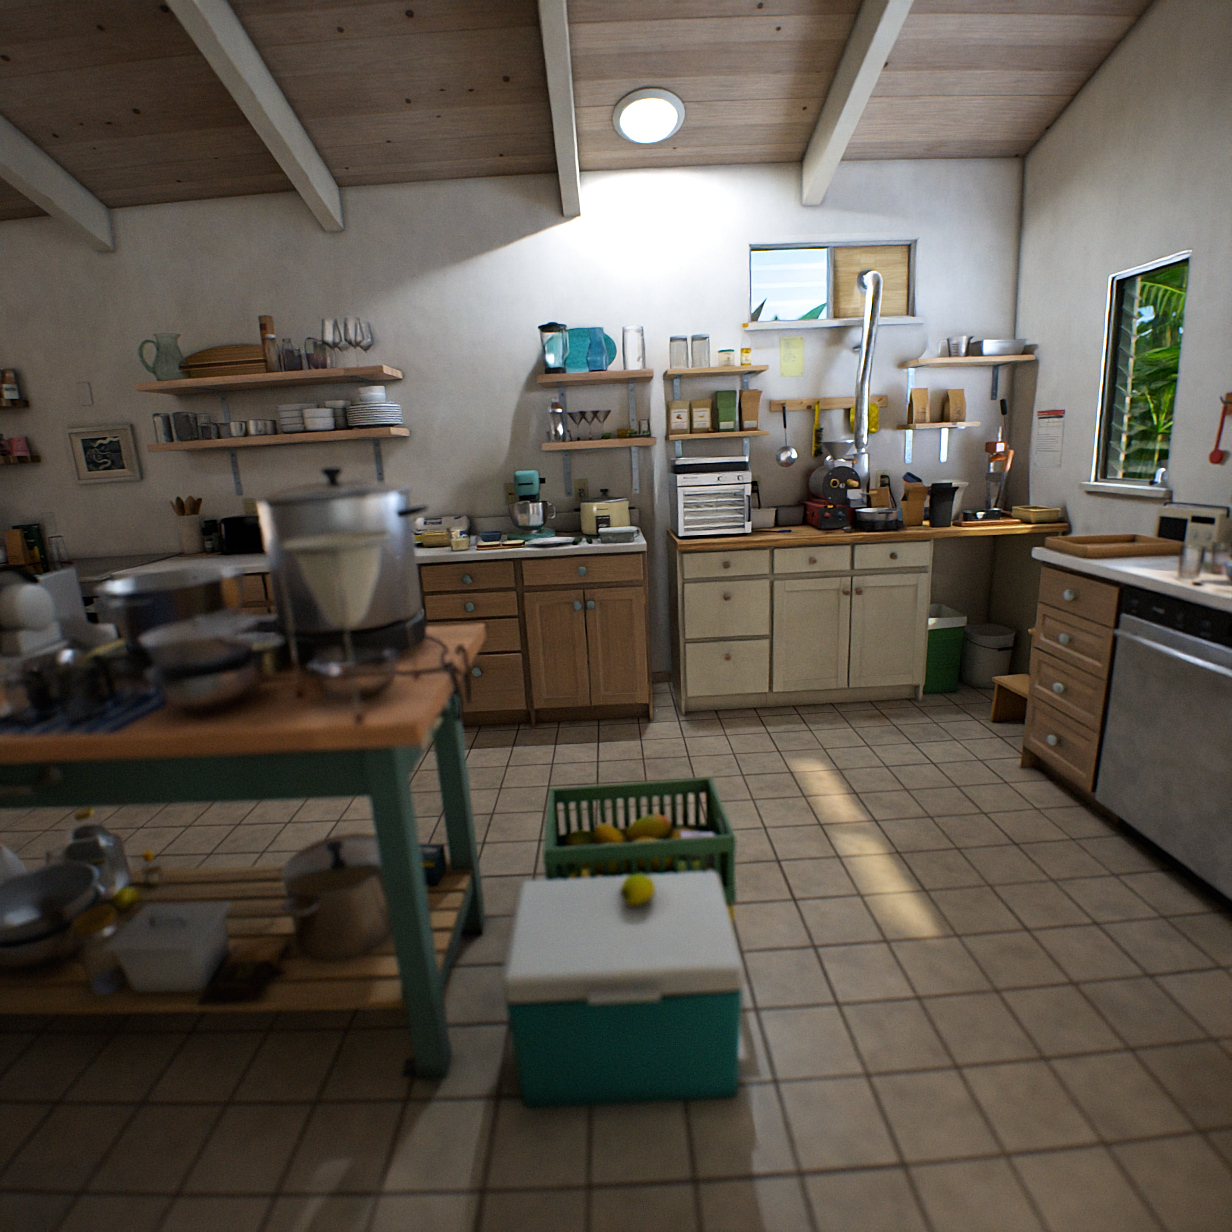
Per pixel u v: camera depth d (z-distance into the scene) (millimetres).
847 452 3694
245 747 1214
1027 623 3549
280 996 1470
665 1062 1385
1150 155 2549
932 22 2545
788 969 1765
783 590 3285
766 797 2638
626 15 2480
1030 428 3483
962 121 3085
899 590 3302
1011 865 2126
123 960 1454
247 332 3497
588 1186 1251
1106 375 2929
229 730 1211
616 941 1415
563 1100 1409
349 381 3525
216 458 3650
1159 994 1586
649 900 1521
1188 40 2310
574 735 3310
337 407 3458
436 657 1592
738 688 3402
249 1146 1345
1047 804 2458
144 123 2814
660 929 1444
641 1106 1408
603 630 3281
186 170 3123
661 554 3815
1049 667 2499
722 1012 1353
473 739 3324
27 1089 1476
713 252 3442
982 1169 1228
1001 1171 1221
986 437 3684
